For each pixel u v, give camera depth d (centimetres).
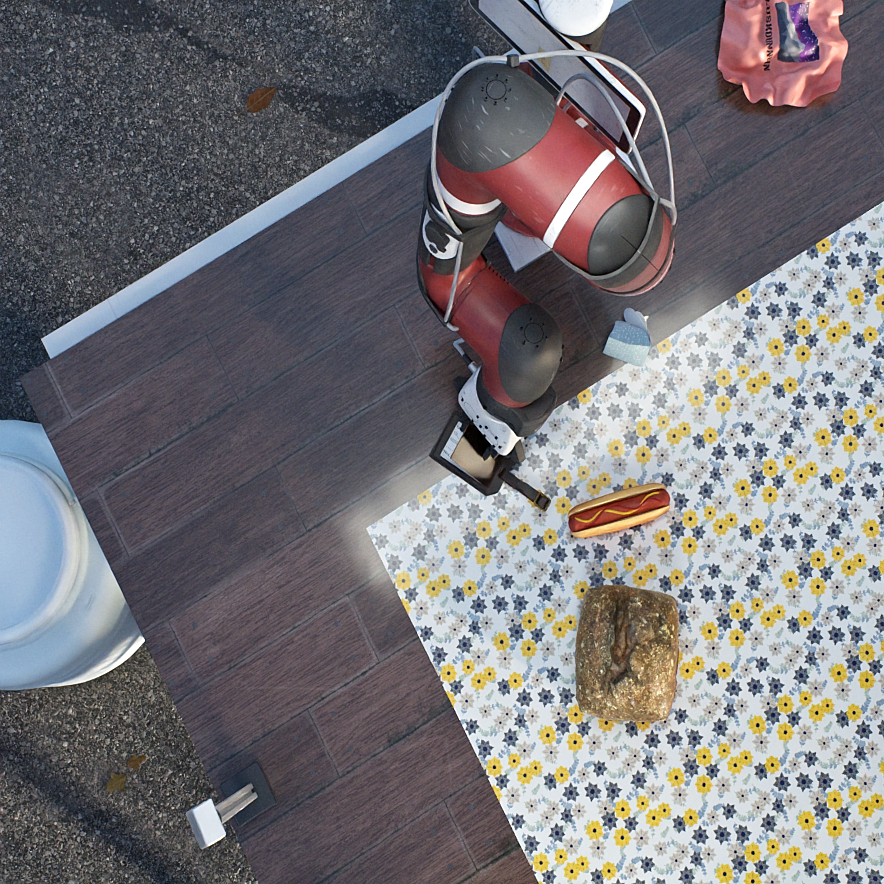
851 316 241.7
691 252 242.7
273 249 242.6
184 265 242.6
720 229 243.0
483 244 192.3
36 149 331.7
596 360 241.1
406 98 332.9
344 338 241.3
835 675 236.7
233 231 243.1
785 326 241.6
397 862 234.1
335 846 234.3
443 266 196.6
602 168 165.6
